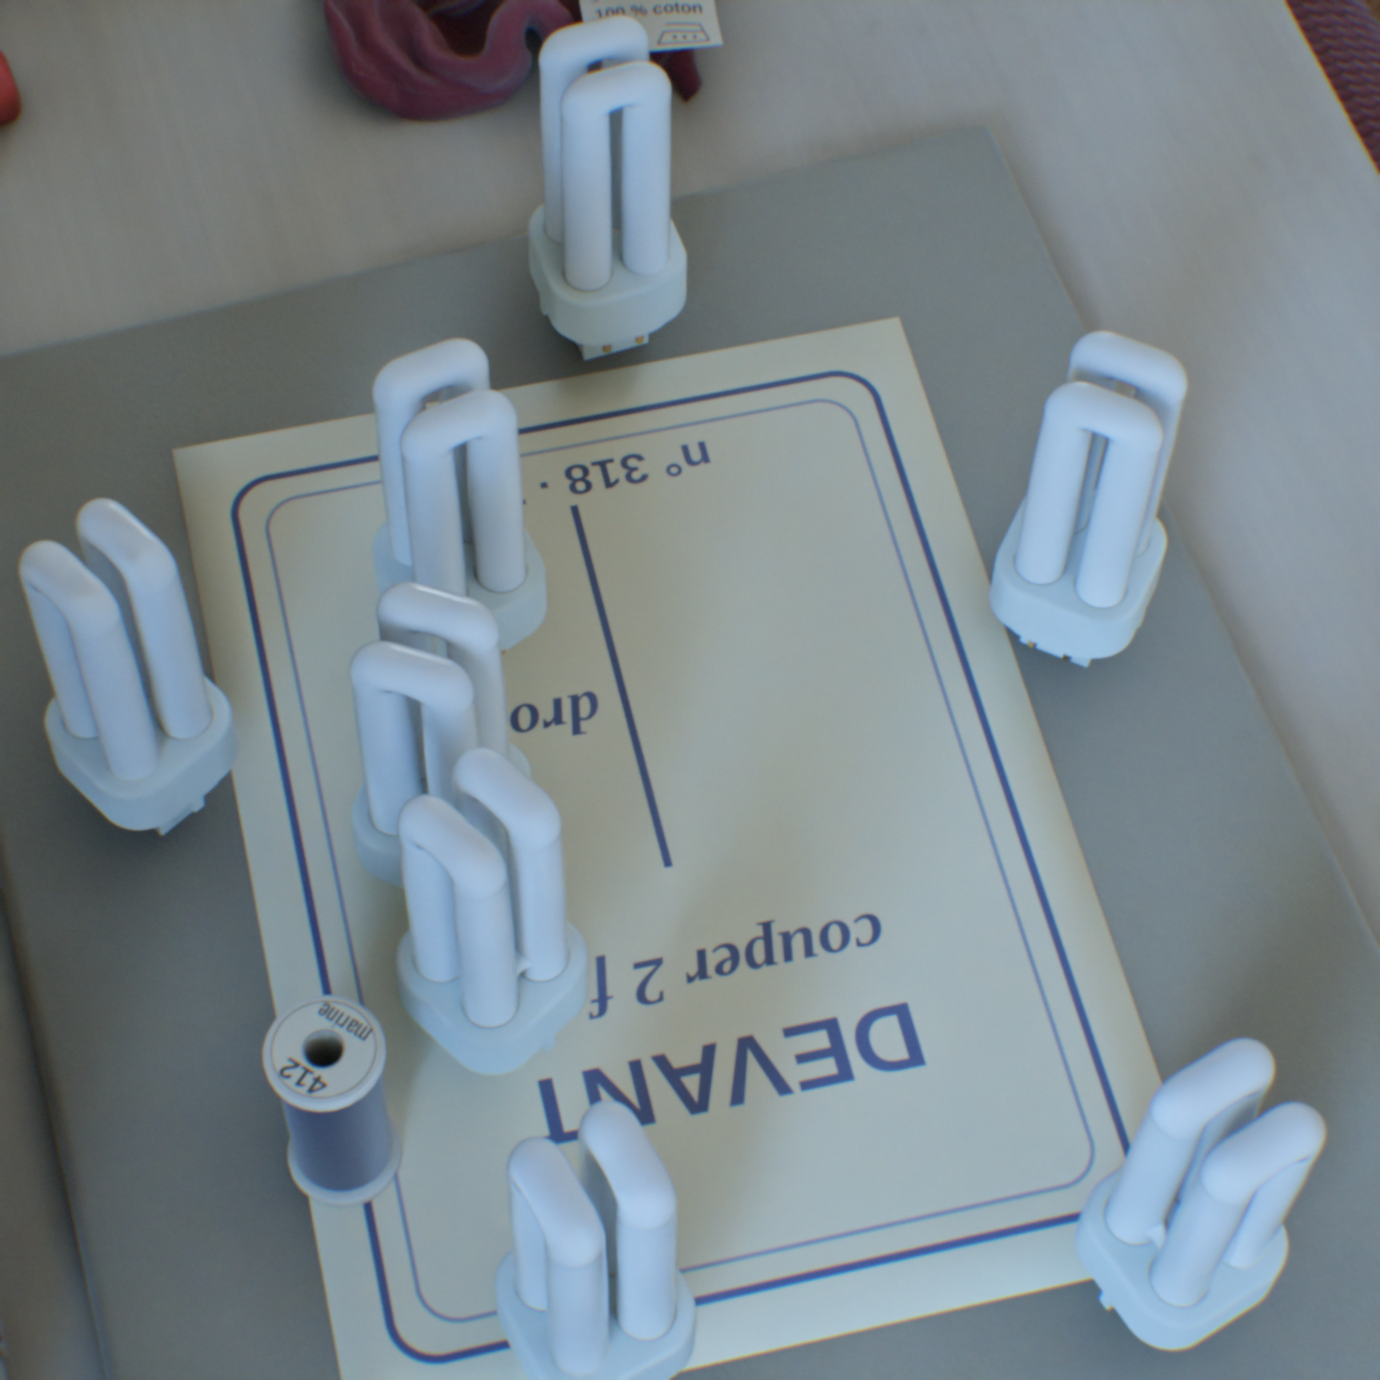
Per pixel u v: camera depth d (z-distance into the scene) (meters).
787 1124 0.679
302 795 0.721
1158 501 0.699
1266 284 0.818
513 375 0.785
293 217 0.827
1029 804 0.722
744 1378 0.649
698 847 0.715
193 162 0.836
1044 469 0.674
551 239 0.761
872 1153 0.676
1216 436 0.792
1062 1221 0.668
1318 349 0.807
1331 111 0.849
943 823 0.719
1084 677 0.740
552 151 0.732
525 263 0.804
